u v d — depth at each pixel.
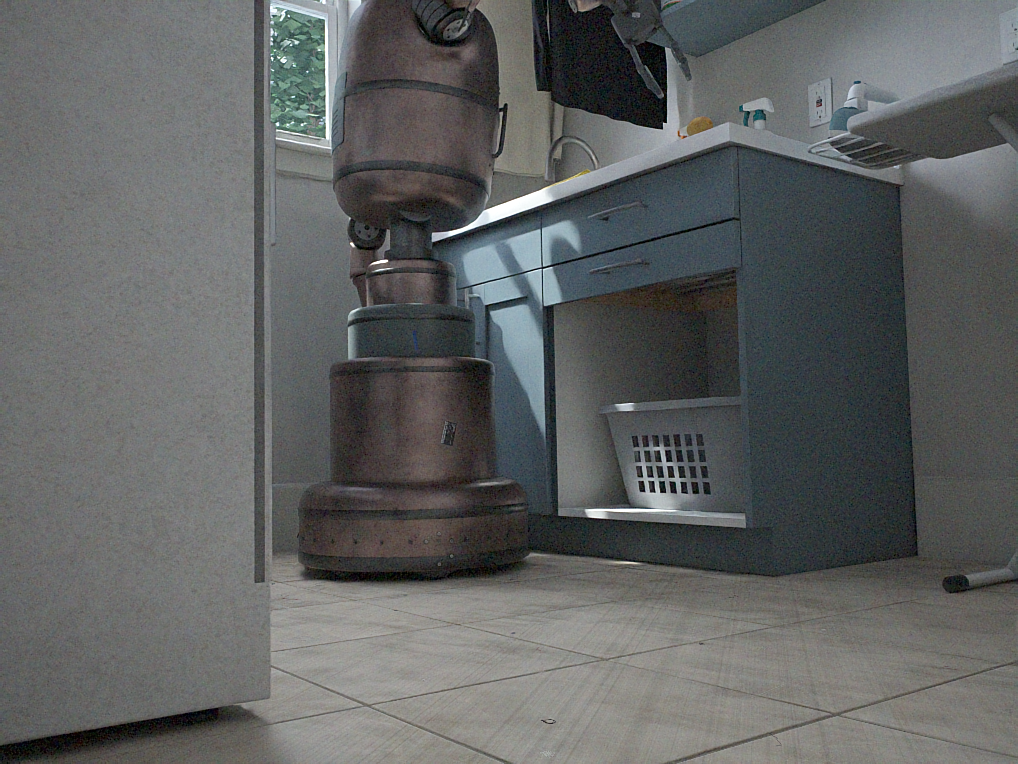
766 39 2.664
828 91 2.493
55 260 0.892
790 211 2.072
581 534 2.432
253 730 0.938
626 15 2.091
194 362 0.962
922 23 2.296
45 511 0.872
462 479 2.099
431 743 0.885
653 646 1.296
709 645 1.297
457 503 2.011
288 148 2.770
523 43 3.202
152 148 0.952
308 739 0.905
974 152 2.186
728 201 1.977
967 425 2.182
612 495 2.524
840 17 2.477
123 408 0.919
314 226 2.826
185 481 0.948
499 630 1.434
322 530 2.048
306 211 2.814
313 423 2.781
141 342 0.933
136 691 0.908
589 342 2.513
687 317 2.738
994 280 2.142
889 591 1.737
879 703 0.991
